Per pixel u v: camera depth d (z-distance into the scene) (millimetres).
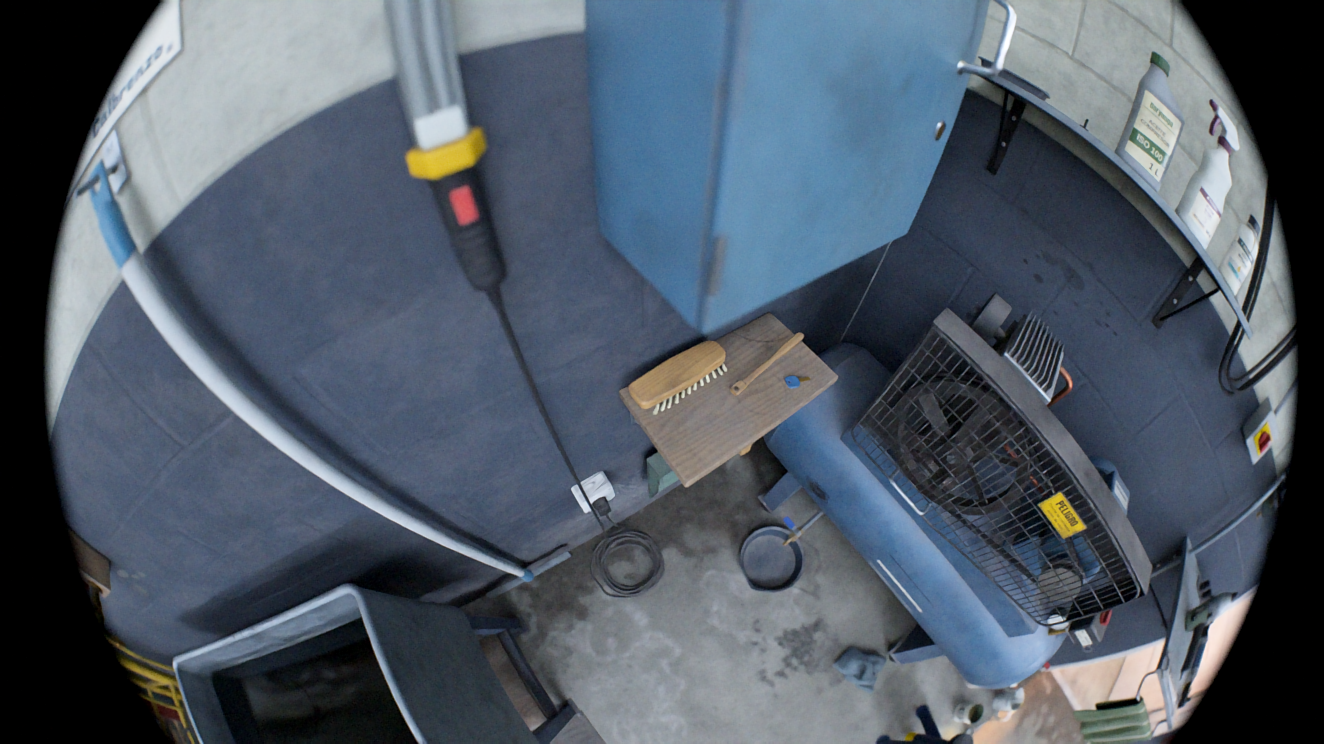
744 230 239
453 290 332
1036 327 486
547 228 352
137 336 88
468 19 171
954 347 456
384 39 145
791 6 127
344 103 159
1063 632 407
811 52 155
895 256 945
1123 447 466
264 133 125
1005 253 654
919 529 711
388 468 426
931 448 599
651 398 582
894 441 636
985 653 541
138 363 95
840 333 1223
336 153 179
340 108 159
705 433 597
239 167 123
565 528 980
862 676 856
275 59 95
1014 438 427
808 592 1093
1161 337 329
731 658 963
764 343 717
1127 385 440
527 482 678
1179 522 266
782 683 904
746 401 636
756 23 129
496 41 198
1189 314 241
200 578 222
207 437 196
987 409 470
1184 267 229
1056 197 479
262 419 216
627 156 271
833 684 887
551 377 516
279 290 205
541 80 242
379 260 261
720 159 193
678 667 944
